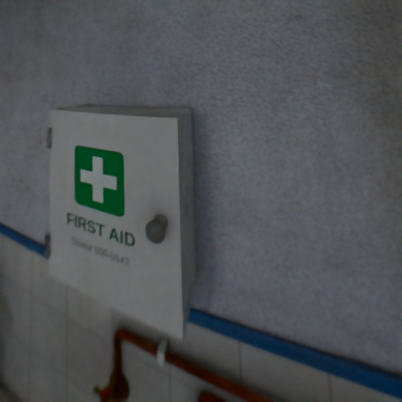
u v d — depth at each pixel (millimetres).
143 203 338
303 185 362
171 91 505
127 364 393
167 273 299
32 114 671
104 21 624
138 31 572
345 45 381
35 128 654
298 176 368
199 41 502
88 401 406
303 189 360
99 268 342
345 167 342
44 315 497
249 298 351
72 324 462
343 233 321
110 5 626
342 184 338
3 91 757
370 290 289
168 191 327
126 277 321
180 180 331
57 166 423
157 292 297
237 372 321
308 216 347
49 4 738
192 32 513
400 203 299
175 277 293
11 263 576
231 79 457
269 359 309
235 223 391
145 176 347
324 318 302
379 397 248
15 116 705
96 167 386
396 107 329
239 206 396
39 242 565
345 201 330
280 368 300
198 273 394
